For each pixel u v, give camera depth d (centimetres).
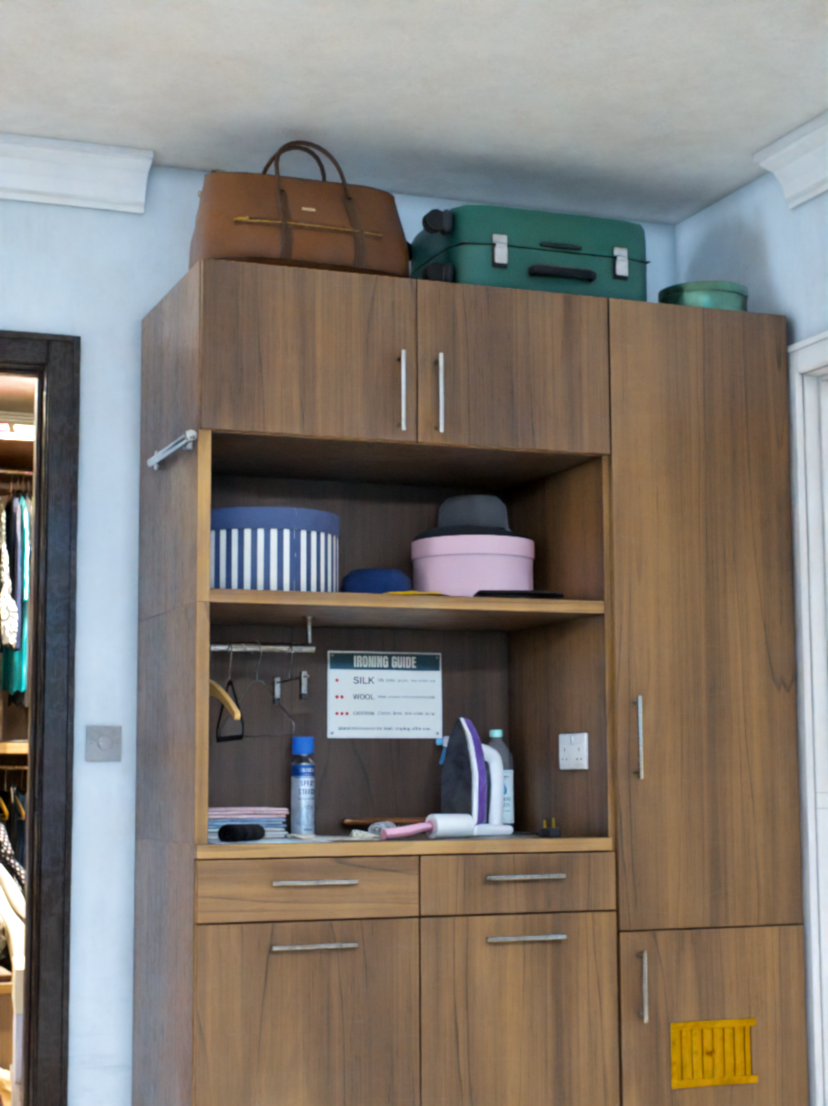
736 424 453.9
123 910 446.6
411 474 466.7
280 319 414.1
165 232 469.5
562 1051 418.9
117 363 461.2
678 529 444.8
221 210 426.8
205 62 402.7
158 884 424.6
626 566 438.6
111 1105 440.5
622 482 440.7
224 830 410.1
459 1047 410.2
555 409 436.4
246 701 462.0
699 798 438.7
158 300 466.8
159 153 461.2
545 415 435.3
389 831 419.0
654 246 520.8
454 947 412.4
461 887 414.6
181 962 402.1
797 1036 441.0
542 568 470.7
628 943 427.8
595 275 452.8
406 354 424.2
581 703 447.0
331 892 403.6
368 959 404.9
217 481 465.7
